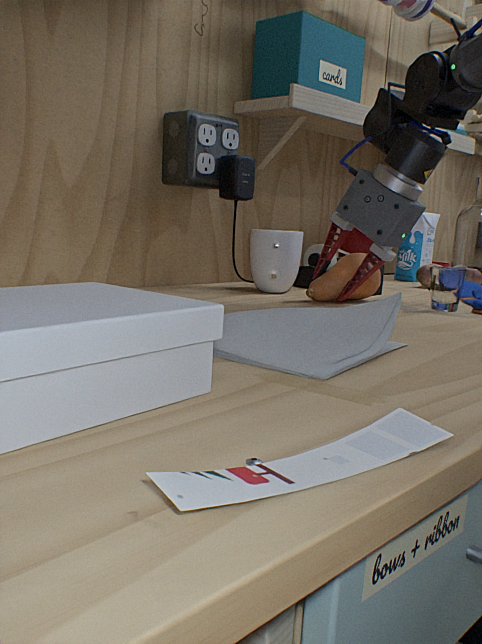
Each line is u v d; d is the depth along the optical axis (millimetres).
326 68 944
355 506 242
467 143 1302
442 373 469
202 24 893
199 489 231
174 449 289
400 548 303
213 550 205
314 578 219
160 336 334
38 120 739
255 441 306
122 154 832
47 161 755
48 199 764
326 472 272
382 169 747
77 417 302
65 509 226
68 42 750
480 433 337
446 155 1367
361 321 552
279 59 922
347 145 1199
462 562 370
